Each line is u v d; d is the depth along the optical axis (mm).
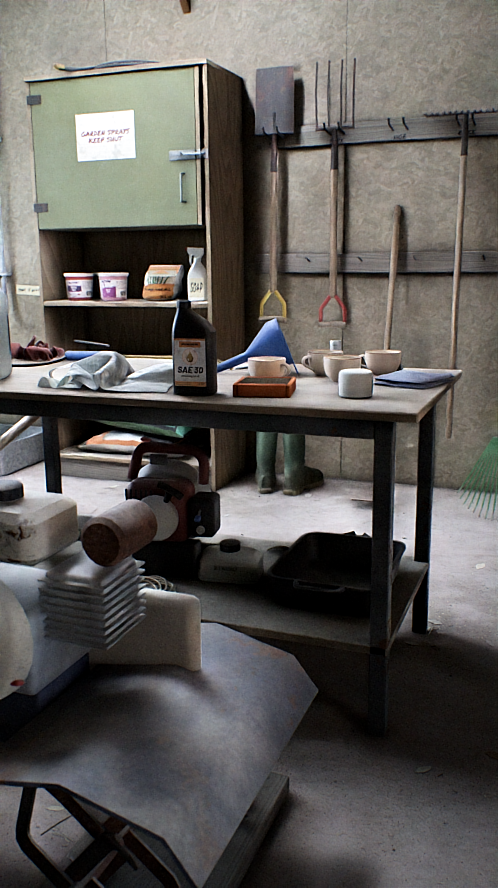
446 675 2135
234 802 1205
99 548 1288
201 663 1451
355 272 3795
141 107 3599
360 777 1718
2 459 4163
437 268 3658
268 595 2107
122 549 1277
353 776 1721
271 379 1914
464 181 3466
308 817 1596
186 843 1089
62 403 1985
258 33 3745
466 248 3616
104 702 1337
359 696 2037
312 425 1765
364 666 2187
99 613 1285
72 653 1419
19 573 1471
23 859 1491
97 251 4259
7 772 1167
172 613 1420
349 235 3789
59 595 1317
